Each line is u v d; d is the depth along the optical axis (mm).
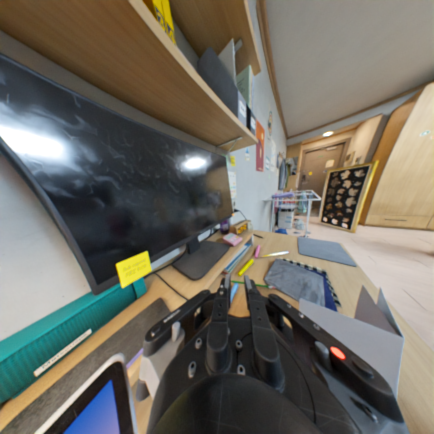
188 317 93
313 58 1327
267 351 59
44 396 190
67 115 182
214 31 465
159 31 215
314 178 4067
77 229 181
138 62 243
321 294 368
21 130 159
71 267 278
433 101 1920
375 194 2289
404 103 2167
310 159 4003
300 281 406
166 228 292
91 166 193
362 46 1363
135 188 238
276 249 632
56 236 260
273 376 55
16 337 208
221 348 60
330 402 54
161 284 336
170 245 301
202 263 389
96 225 195
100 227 198
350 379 64
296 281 406
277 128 2056
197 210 387
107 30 210
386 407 59
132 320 247
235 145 676
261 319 80
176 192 318
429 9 1284
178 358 65
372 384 60
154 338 75
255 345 61
